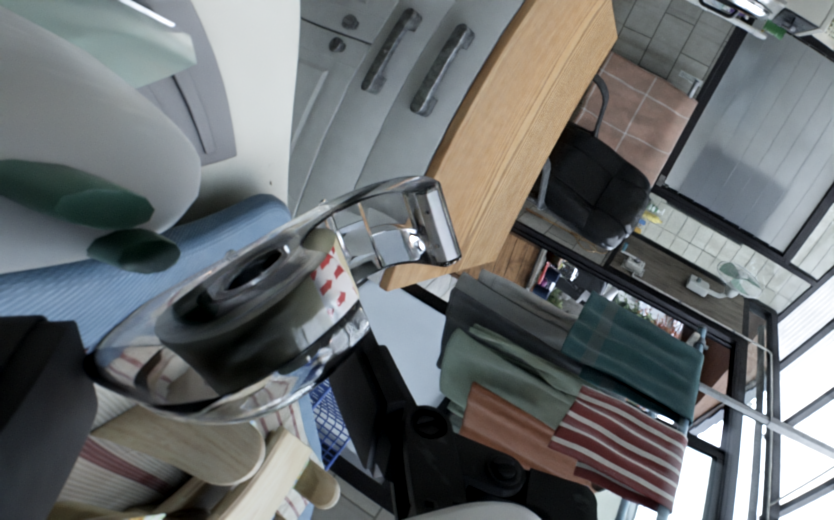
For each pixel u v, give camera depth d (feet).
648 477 3.393
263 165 0.809
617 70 7.986
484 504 0.268
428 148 2.210
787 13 3.282
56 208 0.243
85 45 0.384
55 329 0.206
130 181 0.283
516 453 4.624
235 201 0.770
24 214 0.249
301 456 0.973
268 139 0.784
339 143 2.215
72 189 0.246
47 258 0.265
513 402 4.844
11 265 0.258
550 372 4.332
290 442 0.891
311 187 2.262
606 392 4.845
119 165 0.280
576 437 3.385
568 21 2.638
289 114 0.809
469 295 5.148
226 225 0.654
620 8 7.974
